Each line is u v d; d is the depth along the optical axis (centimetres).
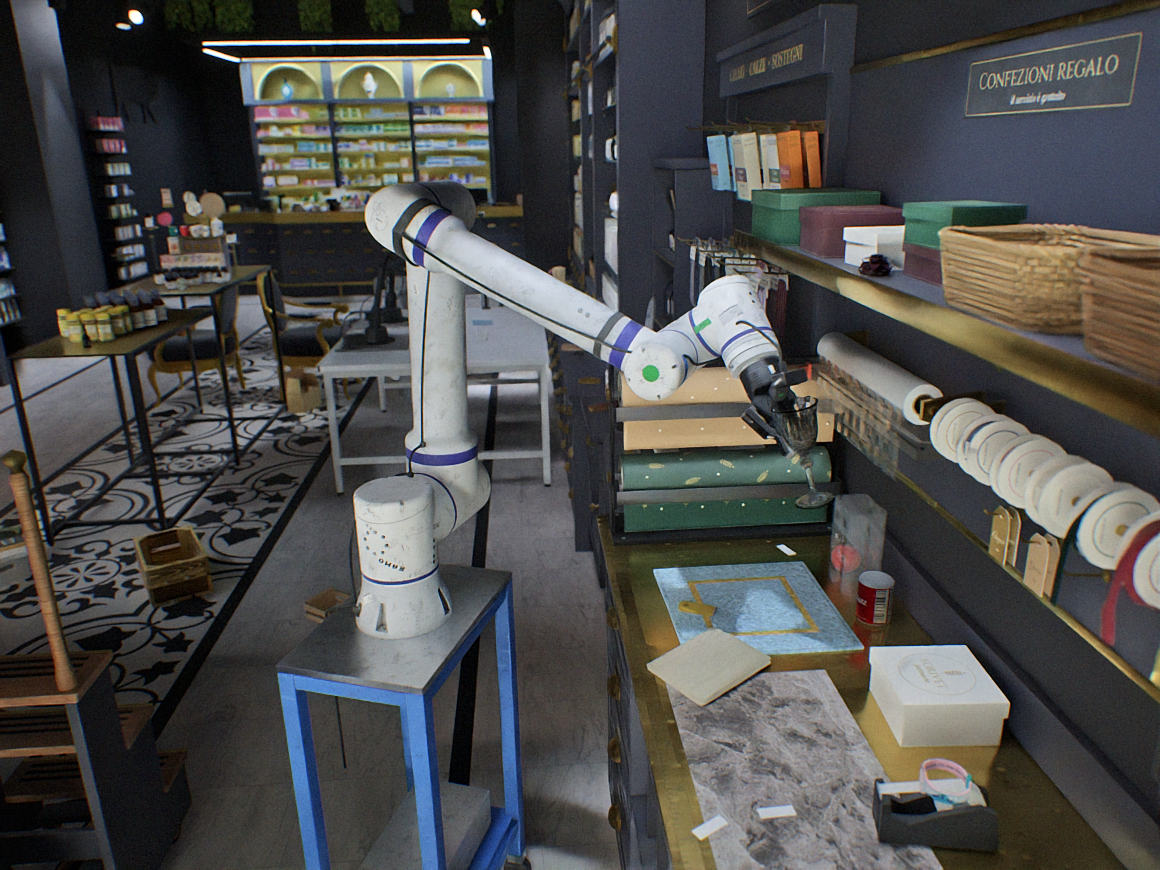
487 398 666.1
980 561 149.9
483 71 1255.7
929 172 159.0
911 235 128.9
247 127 1395.9
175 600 371.2
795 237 176.9
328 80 1243.8
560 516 451.0
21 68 753.6
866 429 193.3
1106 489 98.9
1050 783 127.9
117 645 339.6
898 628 169.2
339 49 1262.3
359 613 177.4
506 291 153.7
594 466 358.8
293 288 1139.5
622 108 350.9
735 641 162.6
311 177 1311.8
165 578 366.6
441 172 1323.8
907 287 124.7
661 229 362.3
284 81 1250.7
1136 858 110.5
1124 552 92.0
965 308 106.1
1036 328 94.0
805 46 206.5
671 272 368.2
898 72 170.1
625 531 208.9
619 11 339.7
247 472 520.8
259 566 402.3
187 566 370.3
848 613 174.9
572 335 152.2
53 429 609.3
